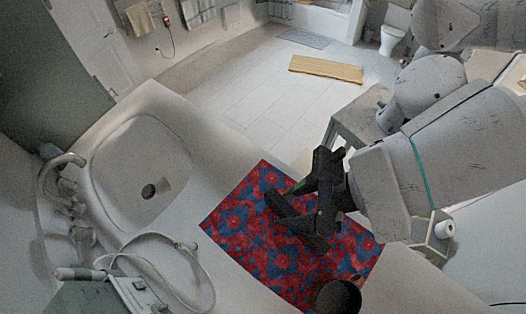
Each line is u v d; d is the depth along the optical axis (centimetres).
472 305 18.8
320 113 166.8
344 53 227.6
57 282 19.7
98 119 57.0
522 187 41.3
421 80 16.2
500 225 47.7
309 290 28.1
